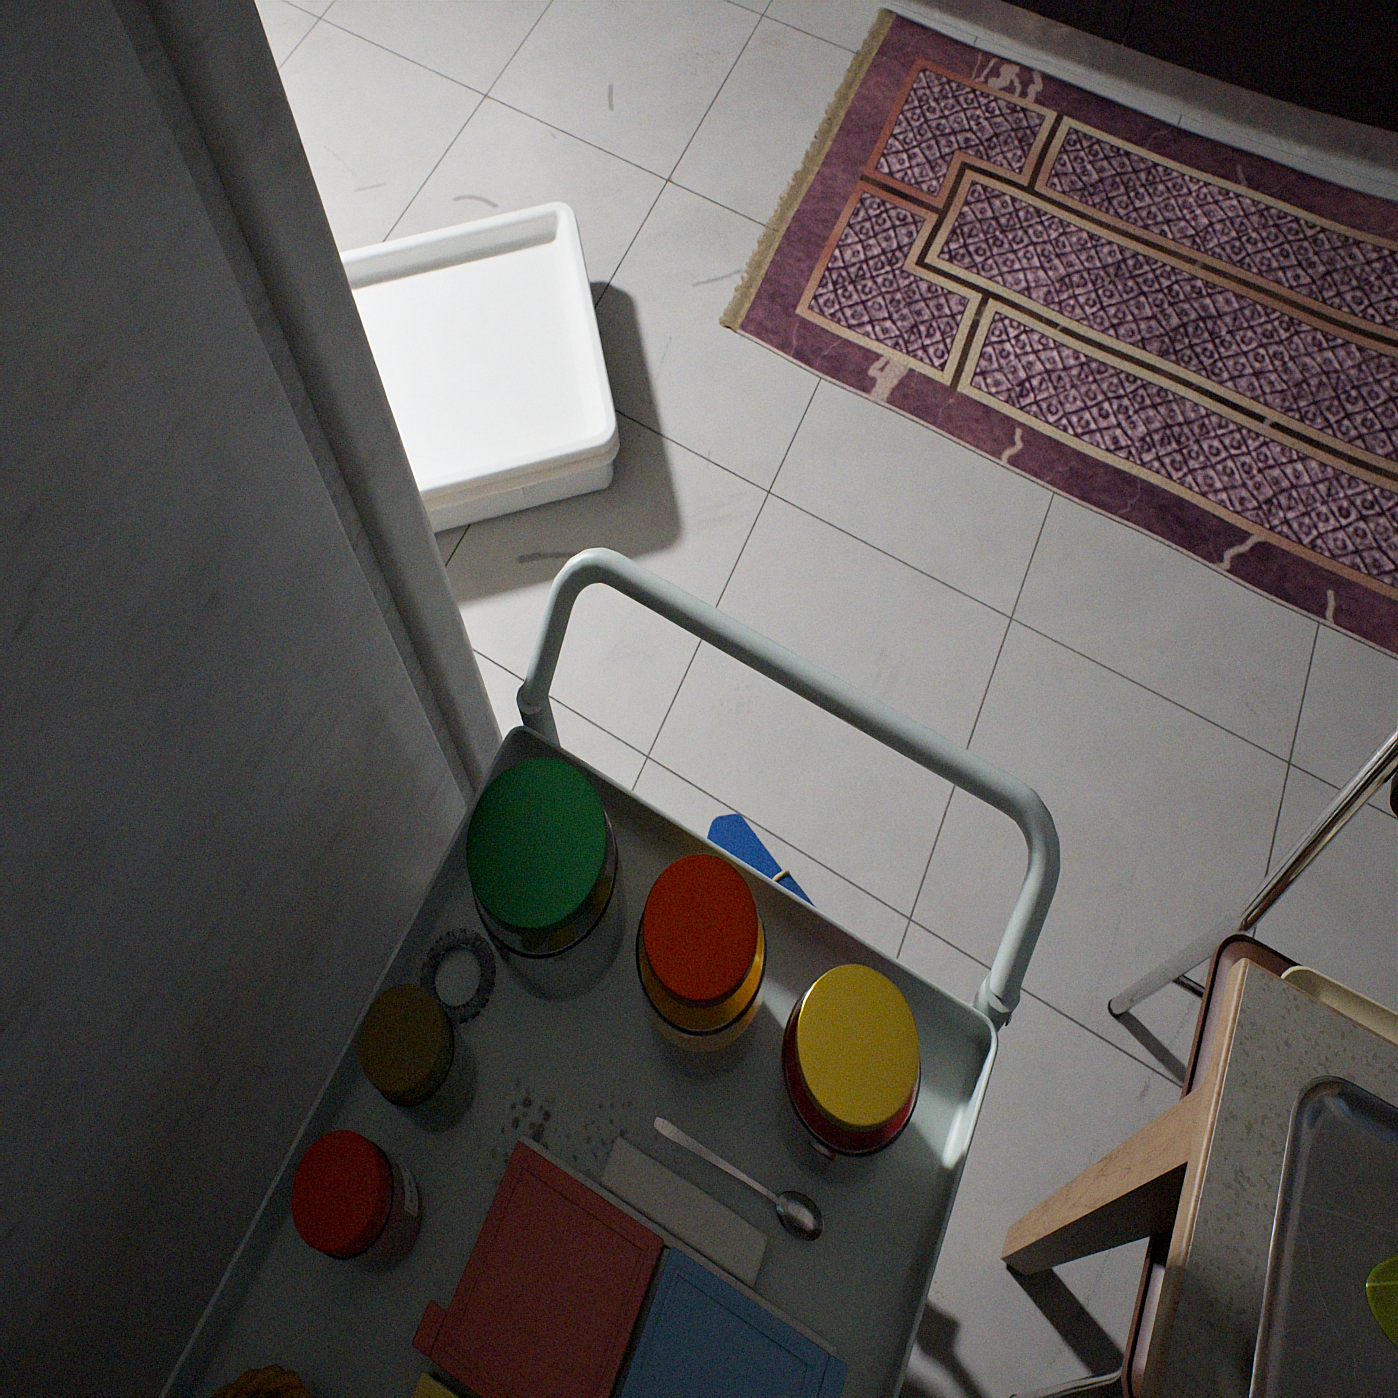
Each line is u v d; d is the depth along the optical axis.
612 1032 0.632
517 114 2.123
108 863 0.513
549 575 1.699
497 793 0.578
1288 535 1.690
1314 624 1.633
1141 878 1.482
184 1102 0.640
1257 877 1.479
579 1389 0.520
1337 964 1.430
